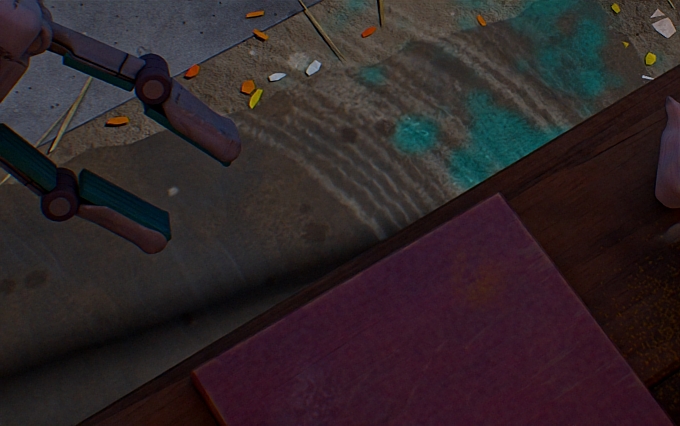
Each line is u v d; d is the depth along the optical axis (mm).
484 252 909
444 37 1910
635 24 1948
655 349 904
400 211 1773
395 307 885
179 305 1687
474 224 918
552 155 967
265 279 1713
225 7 1900
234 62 1862
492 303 892
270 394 851
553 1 1953
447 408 856
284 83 1854
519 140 1839
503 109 1859
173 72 1844
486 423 854
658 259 935
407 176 1799
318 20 1906
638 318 914
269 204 1762
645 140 979
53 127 1789
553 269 907
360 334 874
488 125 1846
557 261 928
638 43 1937
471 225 917
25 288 1681
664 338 909
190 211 1748
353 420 847
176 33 1873
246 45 1877
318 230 1750
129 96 1821
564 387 869
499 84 1878
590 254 933
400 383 861
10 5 608
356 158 1804
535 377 871
